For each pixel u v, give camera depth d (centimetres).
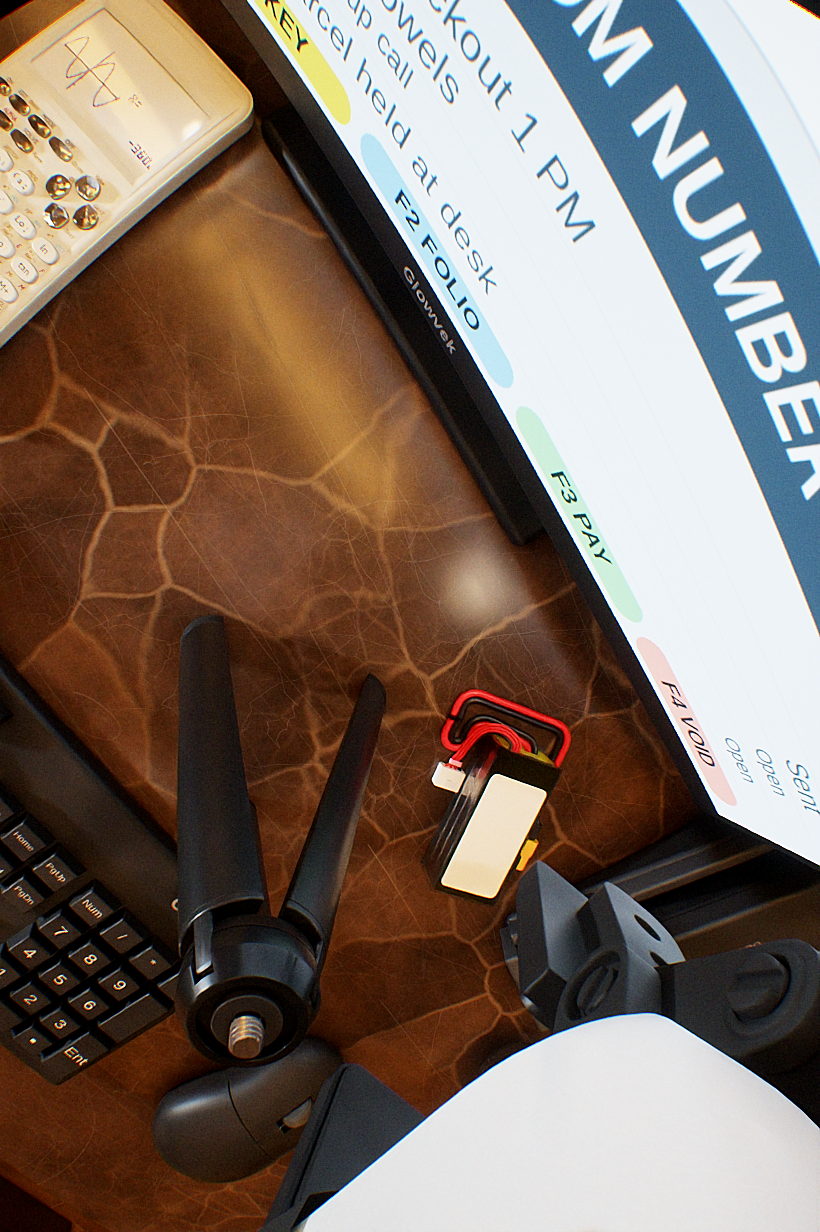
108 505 25.2
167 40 20.2
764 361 12.1
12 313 21.6
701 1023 5.9
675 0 8.4
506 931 32.2
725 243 11.1
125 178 21.3
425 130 15.6
